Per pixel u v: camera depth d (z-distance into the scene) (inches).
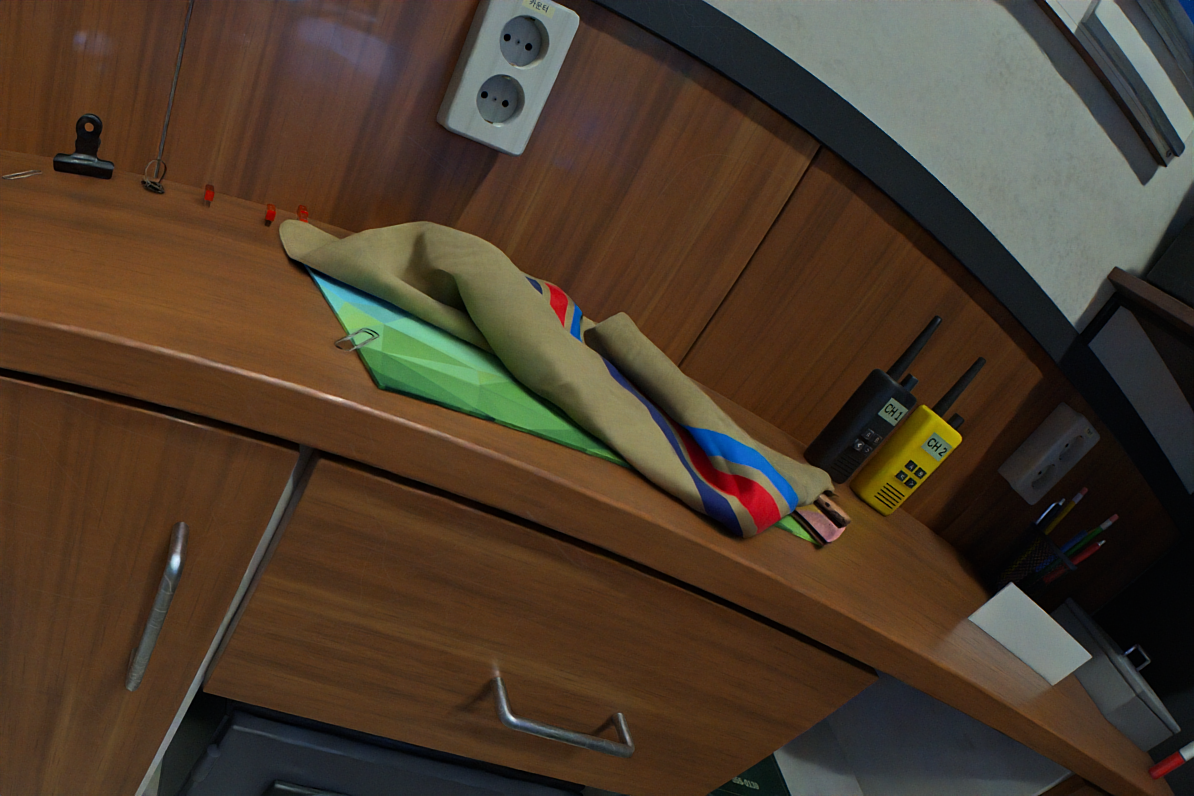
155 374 10.36
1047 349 10.77
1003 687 9.82
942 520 17.87
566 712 14.44
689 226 15.28
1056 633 10.51
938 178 10.02
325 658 14.95
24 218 13.92
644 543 10.17
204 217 16.51
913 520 17.93
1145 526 11.65
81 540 13.81
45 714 19.51
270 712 20.22
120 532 13.40
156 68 16.77
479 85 13.83
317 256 13.81
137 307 11.01
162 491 12.37
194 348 10.20
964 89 7.79
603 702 13.84
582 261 17.55
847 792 20.56
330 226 19.03
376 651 14.38
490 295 11.68
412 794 20.69
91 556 14.11
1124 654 11.79
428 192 17.63
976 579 16.15
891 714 19.99
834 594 9.93
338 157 17.62
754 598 10.18
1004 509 15.87
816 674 11.18
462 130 14.93
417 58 14.67
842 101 10.15
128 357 10.23
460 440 9.89
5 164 17.89
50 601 15.53
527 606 12.28
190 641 15.54
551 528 10.61
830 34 9.17
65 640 16.55
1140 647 11.04
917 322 13.43
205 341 10.47
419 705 15.50
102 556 14.04
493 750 16.27
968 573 16.18
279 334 11.30
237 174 18.86
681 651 11.97
